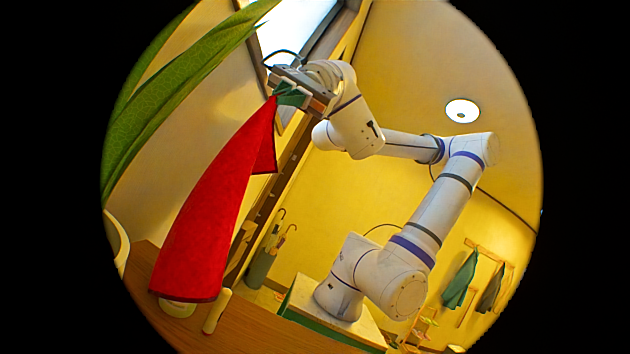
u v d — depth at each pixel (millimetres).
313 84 320
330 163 2382
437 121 1837
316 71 345
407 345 2171
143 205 273
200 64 92
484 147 620
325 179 2357
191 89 112
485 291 2371
